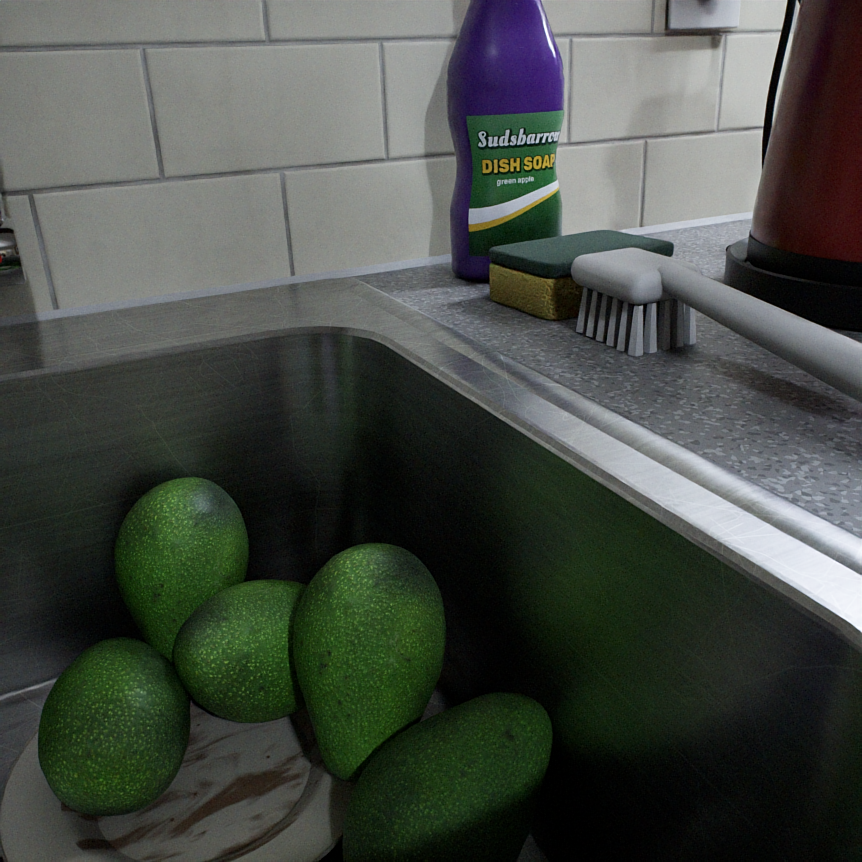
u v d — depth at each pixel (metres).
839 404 0.329
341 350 0.452
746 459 0.287
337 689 0.326
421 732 0.312
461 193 0.527
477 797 0.290
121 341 0.440
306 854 0.322
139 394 0.424
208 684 0.357
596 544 0.284
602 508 0.278
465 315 0.470
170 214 0.509
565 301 0.449
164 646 0.403
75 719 0.332
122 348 0.428
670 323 0.408
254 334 0.445
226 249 0.531
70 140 0.470
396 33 0.534
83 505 0.427
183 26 0.477
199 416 0.442
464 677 0.398
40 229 0.479
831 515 0.250
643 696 0.272
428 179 0.579
